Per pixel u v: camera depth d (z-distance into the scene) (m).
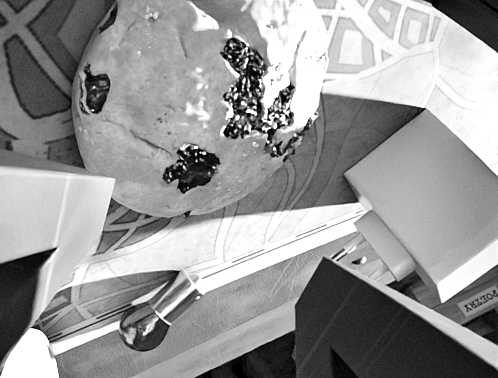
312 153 0.192
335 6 0.136
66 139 0.149
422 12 0.145
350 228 0.250
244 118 0.131
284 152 0.152
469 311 1.394
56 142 0.148
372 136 0.194
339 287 0.065
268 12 0.111
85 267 0.203
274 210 0.215
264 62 0.120
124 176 0.141
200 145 0.133
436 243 0.180
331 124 0.181
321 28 0.124
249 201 0.204
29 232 0.051
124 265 0.211
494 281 1.419
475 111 0.200
